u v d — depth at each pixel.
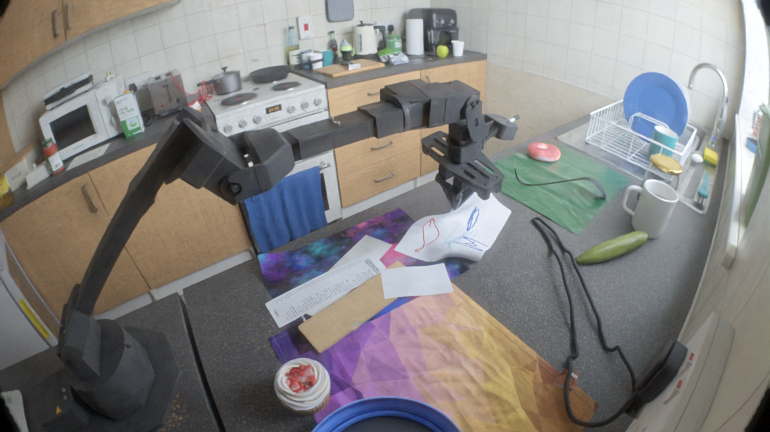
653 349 0.368
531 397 0.352
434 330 0.450
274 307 0.493
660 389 0.188
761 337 0.094
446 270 0.543
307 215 1.815
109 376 0.291
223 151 0.267
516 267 0.537
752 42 0.579
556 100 1.835
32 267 1.011
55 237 1.068
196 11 1.515
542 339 0.420
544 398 0.347
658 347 0.368
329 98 1.639
